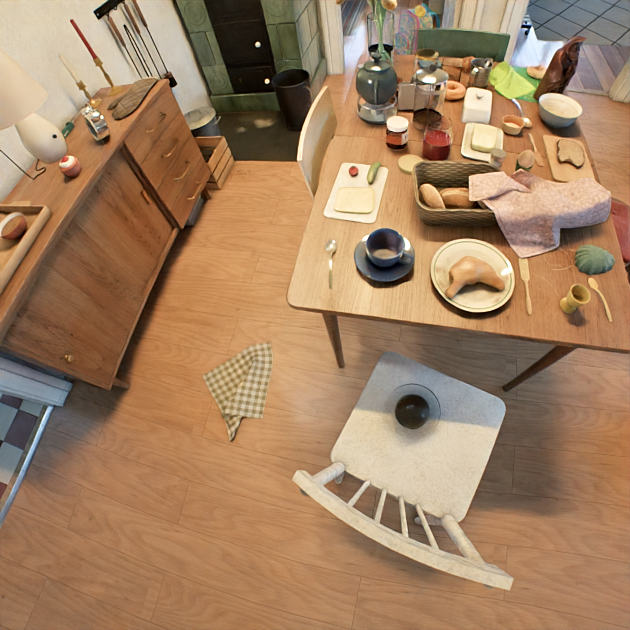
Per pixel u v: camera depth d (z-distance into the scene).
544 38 2.723
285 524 1.229
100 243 1.263
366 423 0.953
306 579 1.127
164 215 1.642
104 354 1.339
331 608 1.071
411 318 0.767
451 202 0.857
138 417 1.479
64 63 1.199
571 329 0.711
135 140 1.297
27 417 1.523
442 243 0.849
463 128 1.050
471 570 0.446
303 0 1.868
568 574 1.030
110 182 1.256
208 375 1.543
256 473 1.330
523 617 0.991
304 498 1.269
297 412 1.431
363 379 1.468
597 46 2.609
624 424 1.236
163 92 1.390
